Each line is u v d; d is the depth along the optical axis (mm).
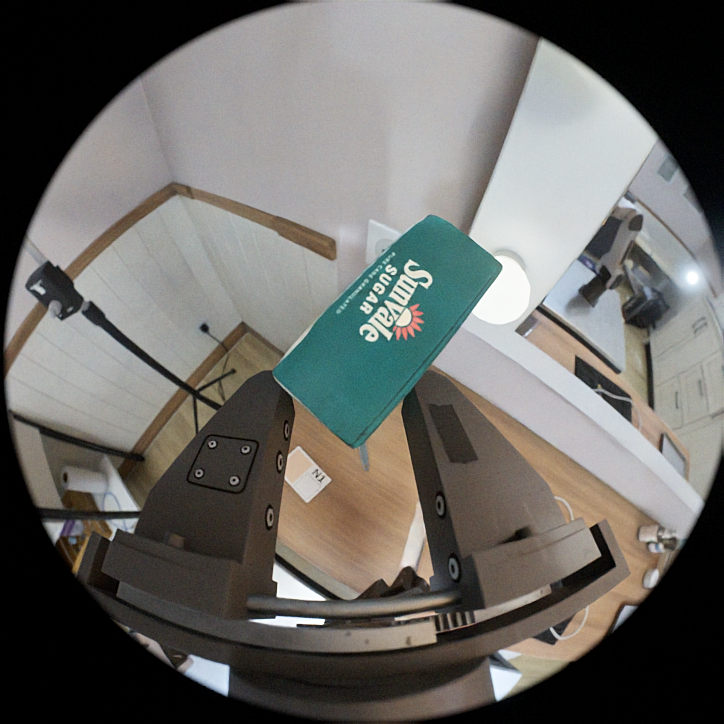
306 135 265
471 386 505
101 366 641
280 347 1212
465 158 198
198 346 1115
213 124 307
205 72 202
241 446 67
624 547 325
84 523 472
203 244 812
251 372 1310
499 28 71
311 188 346
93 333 563
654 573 245
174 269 777
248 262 689
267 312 933
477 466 65
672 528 304
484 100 138
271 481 69
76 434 587
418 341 82
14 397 291
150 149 418
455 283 85
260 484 59
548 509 52
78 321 489
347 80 176
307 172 322
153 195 521
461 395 90
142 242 594
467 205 241
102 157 304
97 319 346
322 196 349
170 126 352
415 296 84
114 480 697
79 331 507
